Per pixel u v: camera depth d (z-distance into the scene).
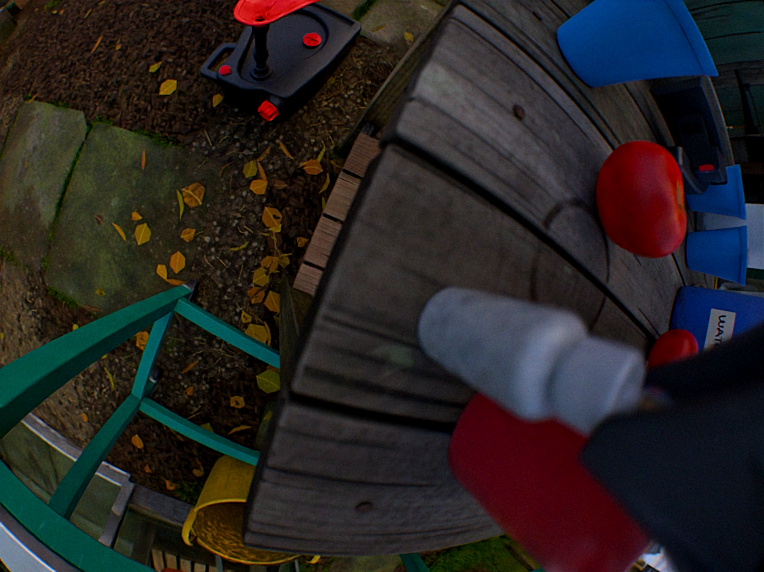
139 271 0.693
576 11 0.133
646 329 0.193
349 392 0.101
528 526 0.065
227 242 0.783
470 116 0.106
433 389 0.113
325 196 0.865
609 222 0.120
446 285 0.109
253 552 0.643
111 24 0.465
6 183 0.391
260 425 0.865
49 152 0.486
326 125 0.838
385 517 0.114
